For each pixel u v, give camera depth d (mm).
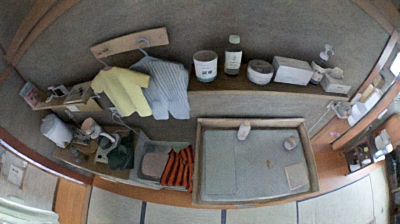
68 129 980
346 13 226
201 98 760
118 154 873
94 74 615
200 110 852
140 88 596
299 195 610
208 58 416
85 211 1246
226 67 457
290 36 407
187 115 805
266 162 747
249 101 752
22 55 360
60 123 878
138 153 1009
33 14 186
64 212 1167
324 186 1219
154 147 1074
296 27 368
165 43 462
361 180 1039
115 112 886
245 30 426
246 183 693
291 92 423
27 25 207
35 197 853
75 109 878
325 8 259
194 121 961
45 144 855
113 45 453
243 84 456
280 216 1154
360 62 367
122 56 535
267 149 794
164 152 1044
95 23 380
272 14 353
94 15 349
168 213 1316
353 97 565
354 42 305
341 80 384
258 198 637
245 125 728
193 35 462
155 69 537
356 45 310
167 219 1274
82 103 541
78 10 308
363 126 897
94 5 314
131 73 511
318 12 286
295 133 832
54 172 982
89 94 573
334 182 1202
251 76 447
